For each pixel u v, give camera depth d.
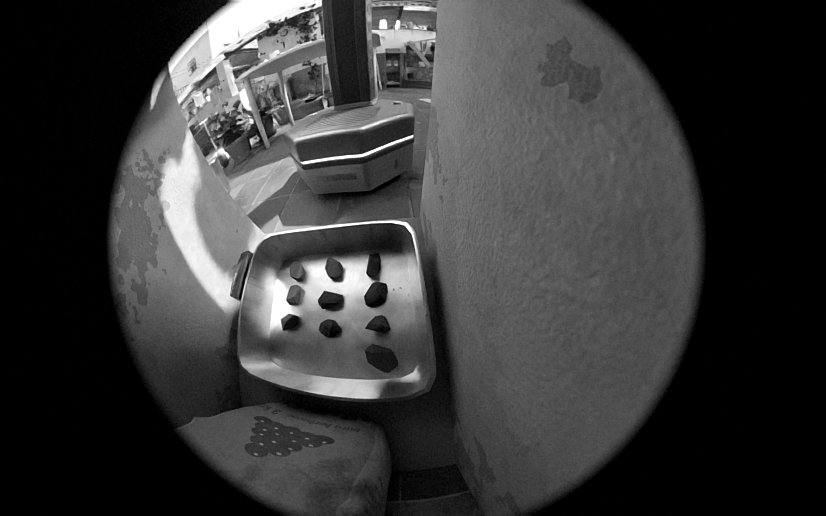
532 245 0.071
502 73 0.054
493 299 0.111
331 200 0.556
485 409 0.096
